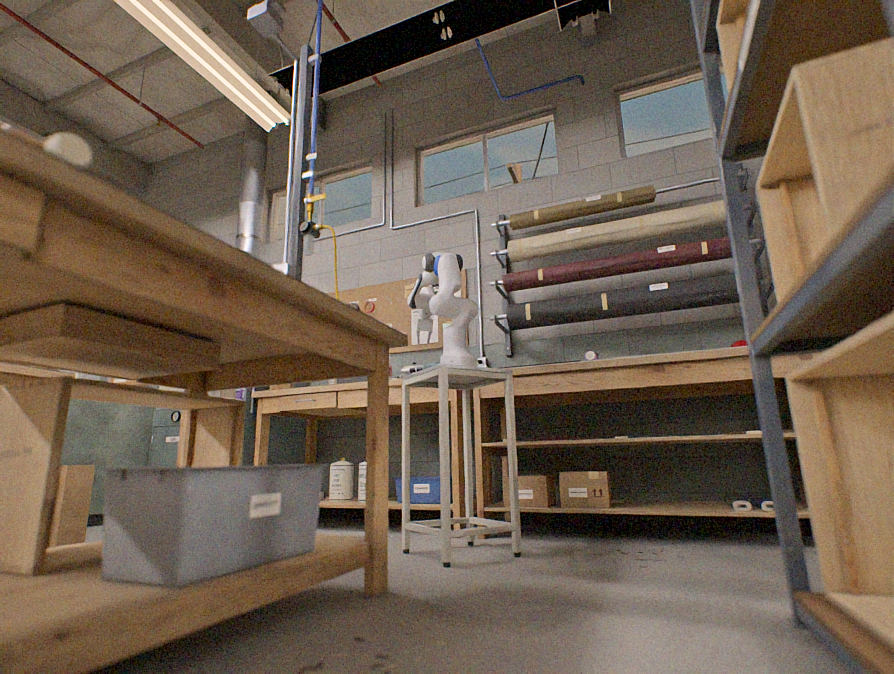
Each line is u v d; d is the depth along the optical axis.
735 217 1.381
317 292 1.283
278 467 1.241
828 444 1.123
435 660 0.991
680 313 3.005
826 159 0.886
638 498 2.889
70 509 2.474
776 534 2.511
